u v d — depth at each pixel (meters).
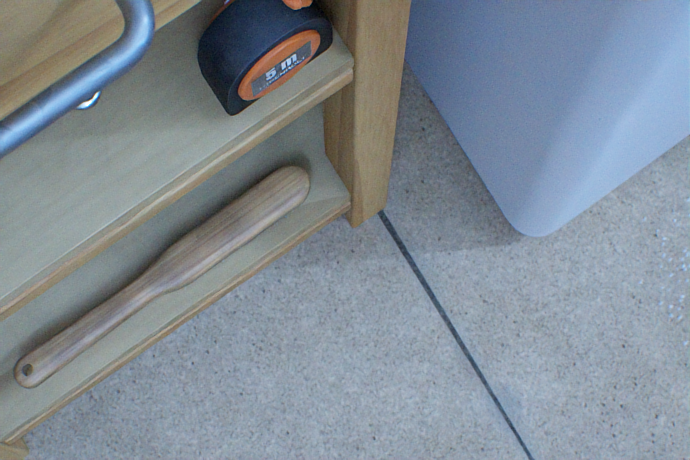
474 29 0.922
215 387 1.137
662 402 1.132
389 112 0.890
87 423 1.132
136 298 1.007
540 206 1.036
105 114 0.748
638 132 0.910
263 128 0.762
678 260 1.154
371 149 0.948
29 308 1.043
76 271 1.048
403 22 0.738
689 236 1.157
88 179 0.741
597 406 1.132
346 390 1.136
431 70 1.097
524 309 1.147
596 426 1.129
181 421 1.132
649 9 0.646
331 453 1.126
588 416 1.130
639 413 1.131
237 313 1.148
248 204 1.020
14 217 0.738
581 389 1.135
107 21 0.463
